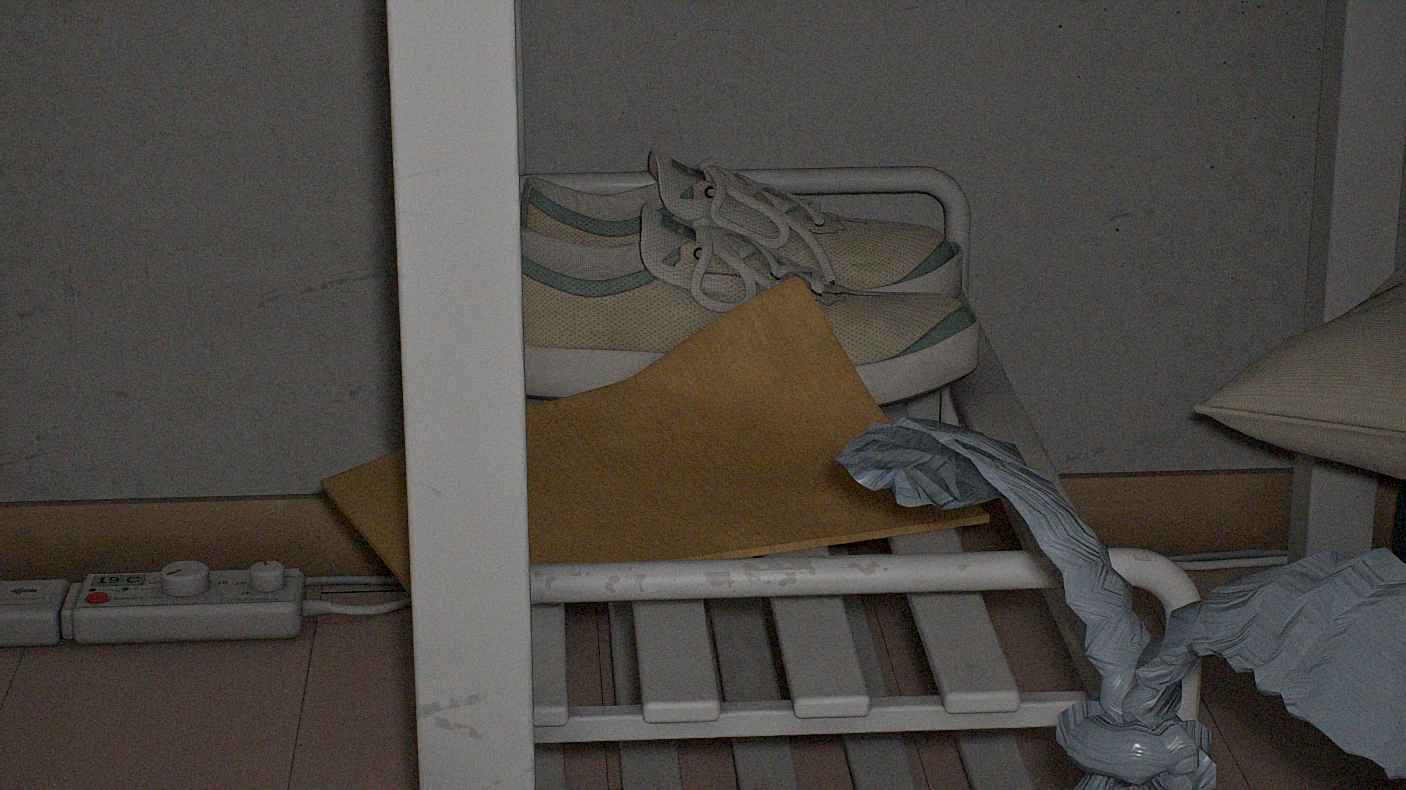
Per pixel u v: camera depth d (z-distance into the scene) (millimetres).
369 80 1762
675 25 1763
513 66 970
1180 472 1884
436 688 1047
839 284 1573
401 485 1376
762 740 1514
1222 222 1830
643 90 1775
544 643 1181
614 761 1609
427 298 996
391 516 1336
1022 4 1773
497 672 1047
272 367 1821
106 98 1755
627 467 1369
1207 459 1886
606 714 1138
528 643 1044
